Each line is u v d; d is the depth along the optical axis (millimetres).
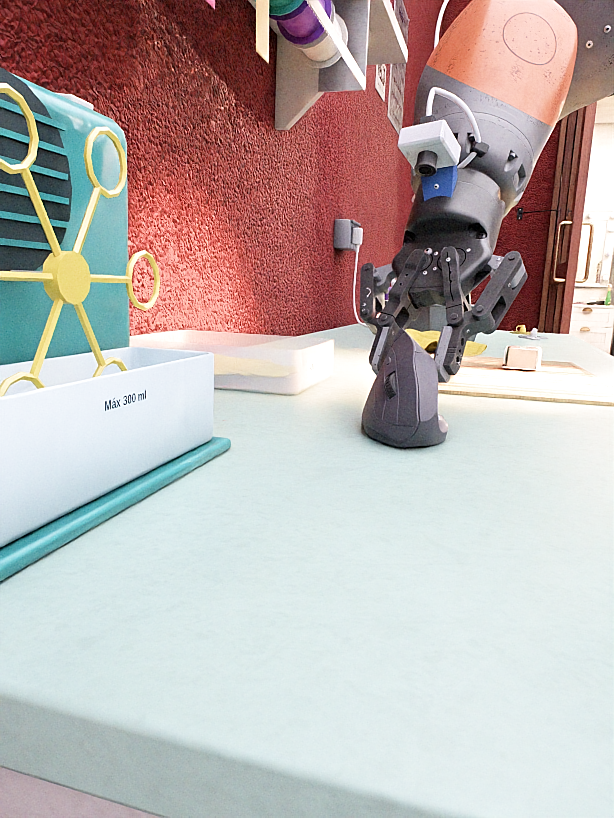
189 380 343
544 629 196
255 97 1086
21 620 190
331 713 154
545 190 3533
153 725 148
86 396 256
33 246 299
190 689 161
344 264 1826
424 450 411
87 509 262
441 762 139
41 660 170
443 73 523
